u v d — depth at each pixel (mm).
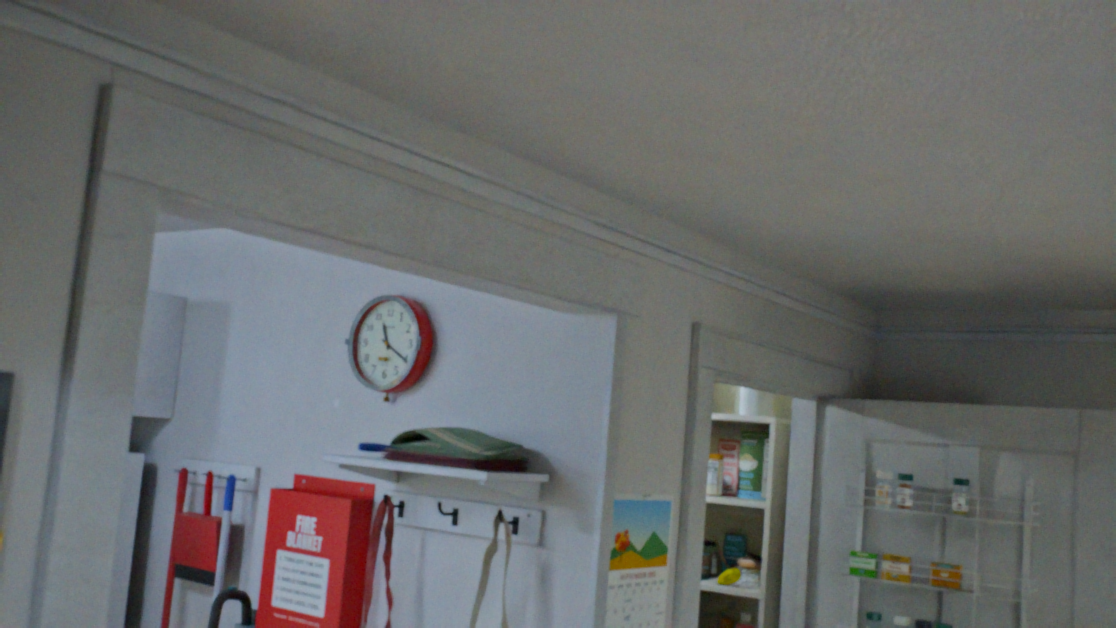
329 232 1710
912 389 3721
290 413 2975
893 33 1373
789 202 2331
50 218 1355
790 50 1461
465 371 2636
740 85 1617
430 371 2701
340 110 1756
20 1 1303
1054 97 1552
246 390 3095
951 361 3659
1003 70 1465
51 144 1356
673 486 2650
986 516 3123
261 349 3083
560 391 2466
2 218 1306
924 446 3260
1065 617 2959
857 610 3296
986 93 1560
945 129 1741
